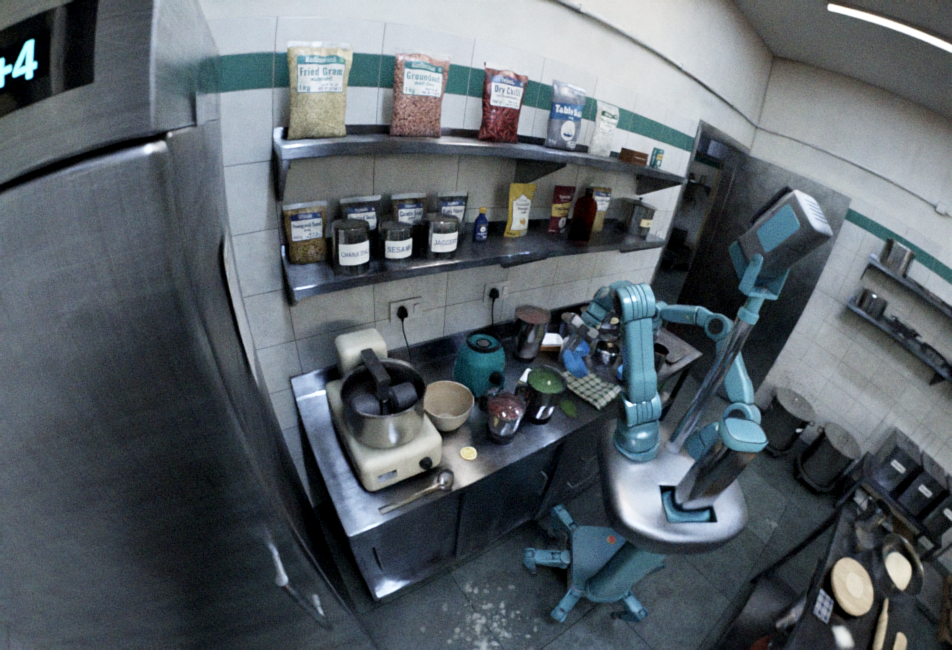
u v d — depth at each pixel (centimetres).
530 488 148.9
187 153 27.7
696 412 99.9
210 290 37.3
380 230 92.7
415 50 77.4
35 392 16.2
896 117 130.2
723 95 178.9
